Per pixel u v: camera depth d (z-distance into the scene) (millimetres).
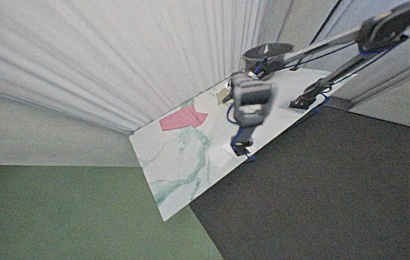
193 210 975
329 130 1119
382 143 940
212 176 492
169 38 527
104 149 846
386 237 649
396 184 772
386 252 619
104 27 396
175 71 683
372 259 616
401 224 664
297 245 711
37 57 363
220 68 882
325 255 662
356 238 673
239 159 500
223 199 971
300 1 827
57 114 481
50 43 354
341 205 774
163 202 475
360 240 665
